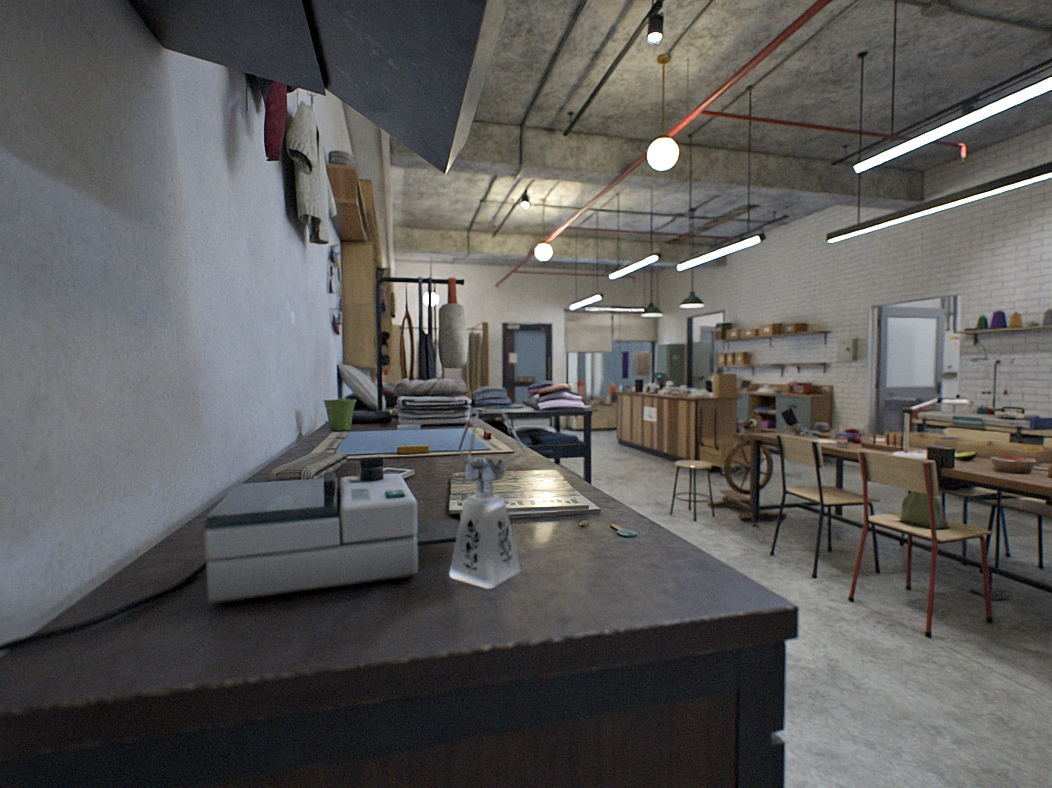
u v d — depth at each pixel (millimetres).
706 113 3503
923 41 3419
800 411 6993
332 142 2995
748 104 4221
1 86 472
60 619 450
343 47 706
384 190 5323
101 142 632
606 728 438
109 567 636
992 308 5026
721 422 6519
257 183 1347
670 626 439
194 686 355
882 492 5203
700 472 6258
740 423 4477
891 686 2022
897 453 2936
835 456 3372
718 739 465
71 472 565
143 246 734
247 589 476
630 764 445
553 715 423
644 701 442
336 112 3227
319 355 2371
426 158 894
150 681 359
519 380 10790
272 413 1470
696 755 460
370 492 556
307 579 493
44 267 526
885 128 4653
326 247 2666
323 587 500
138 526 707
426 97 707
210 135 1008
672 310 10862
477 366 9247
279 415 1556
